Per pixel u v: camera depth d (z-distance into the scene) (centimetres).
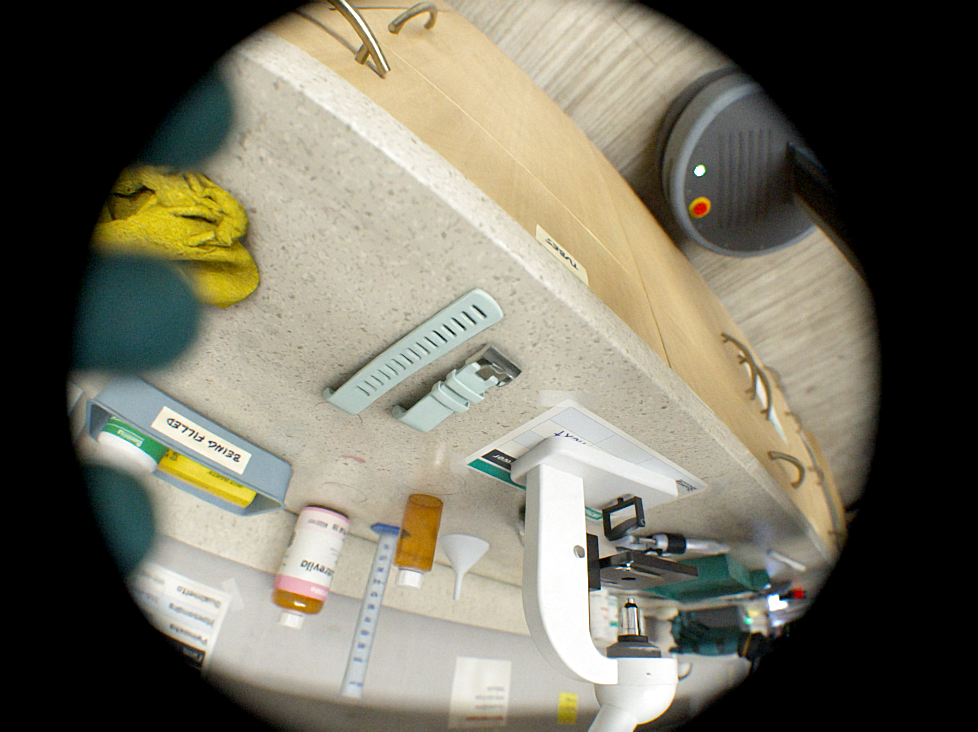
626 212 58.7
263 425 34.7
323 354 25.0
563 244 27.3
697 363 40.1
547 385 24.4
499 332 21.3
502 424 28.9
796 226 74.4
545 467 29.7
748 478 30.9
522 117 42.0
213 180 15.8
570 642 22.2
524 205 25.7
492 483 37.8
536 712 69.3
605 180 61.6
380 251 18.1
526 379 24.2
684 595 61.5
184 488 41.7
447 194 15.8
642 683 21.0
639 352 23.0
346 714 49.2
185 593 44.2
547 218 27.8
